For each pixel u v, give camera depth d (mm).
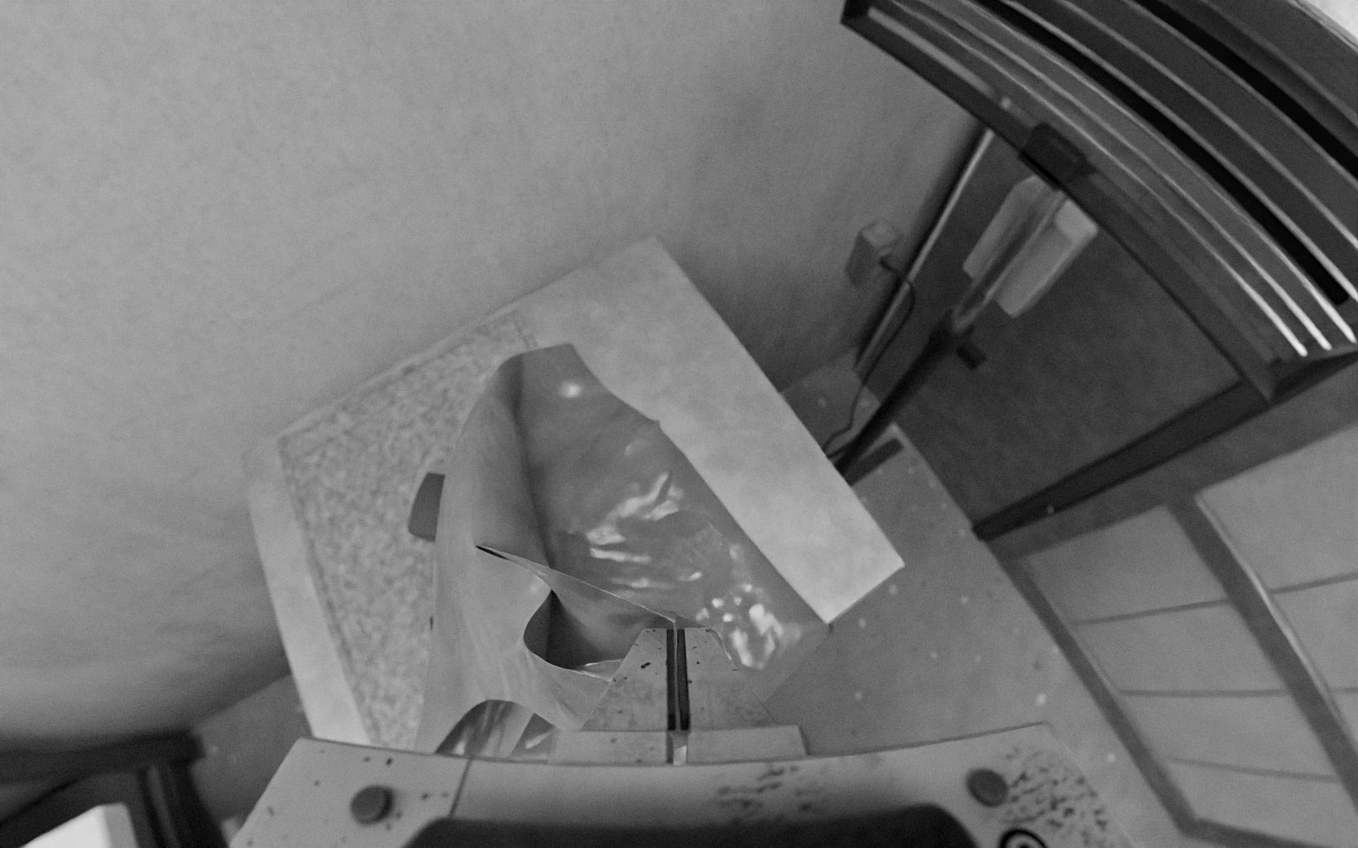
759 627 370
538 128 396
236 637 752
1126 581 827
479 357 475
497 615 228
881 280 1108
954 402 1070
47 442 305
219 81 229
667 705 110
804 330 1096
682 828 58
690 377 473
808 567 405
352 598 381
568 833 55
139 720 758
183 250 290
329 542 399
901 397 671
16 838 646
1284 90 130
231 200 289
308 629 372
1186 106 188
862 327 1301
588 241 542
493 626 230
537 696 210
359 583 386
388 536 403
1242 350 238
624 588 368
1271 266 207
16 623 396
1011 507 1035
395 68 292
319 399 488
